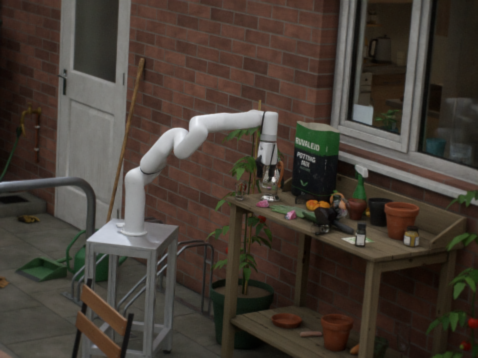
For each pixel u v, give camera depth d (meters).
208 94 7.109
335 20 6.293
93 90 8.193
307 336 6.007
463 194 5.109
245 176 6.878
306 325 6.157
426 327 5.802
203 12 7.087
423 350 5.830
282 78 6.541
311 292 6.482
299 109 6.445
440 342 5.602
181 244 7.464
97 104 8.164
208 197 7.191
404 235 5.511
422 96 5.878
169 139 5.926
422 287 5.803
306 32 6.350
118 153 7.991
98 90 8.139
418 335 5.850
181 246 7.466
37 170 8.944
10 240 8.155
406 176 5.776
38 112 8.826
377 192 5.933
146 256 5.874
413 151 5.936
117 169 7.707
